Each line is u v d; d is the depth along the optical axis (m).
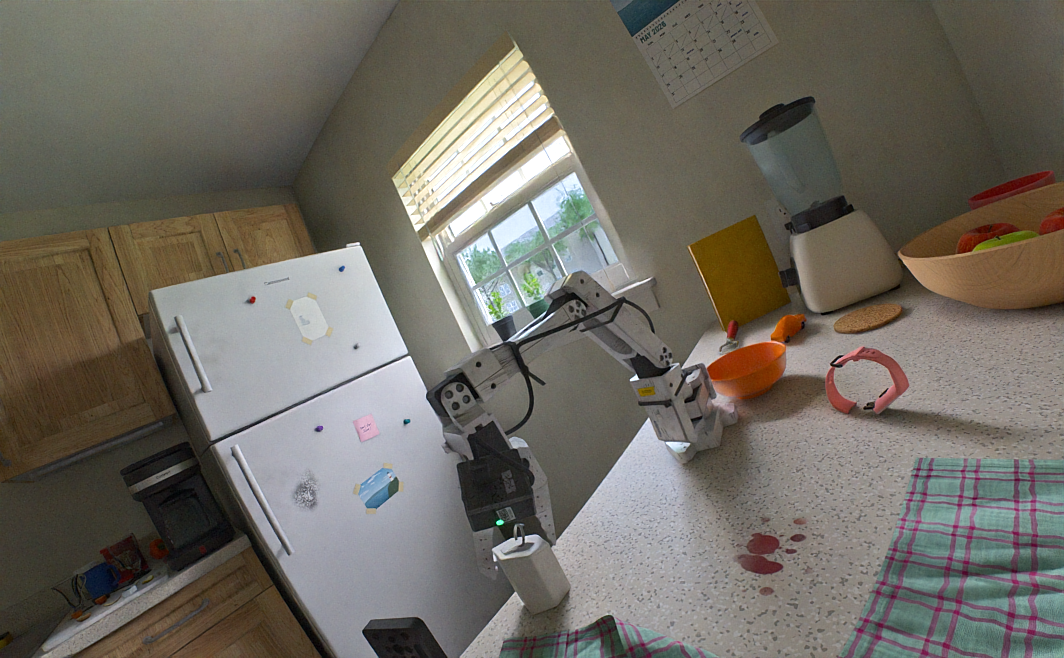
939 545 0.173
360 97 1.539
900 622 0.151
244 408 1.032
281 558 0.971
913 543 0.184
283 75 1.335
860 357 0.308
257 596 0.987
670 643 0.196
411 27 1.271
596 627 0.248
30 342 0.934
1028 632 0.115
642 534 0.336
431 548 1.308
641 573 0.287
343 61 1.425
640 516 0.365
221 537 0.975
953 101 0.574
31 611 0.897
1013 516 0.161
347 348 1.330
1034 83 0.401
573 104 1.043
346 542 1.115
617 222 1.087
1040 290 0.279
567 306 0.353
